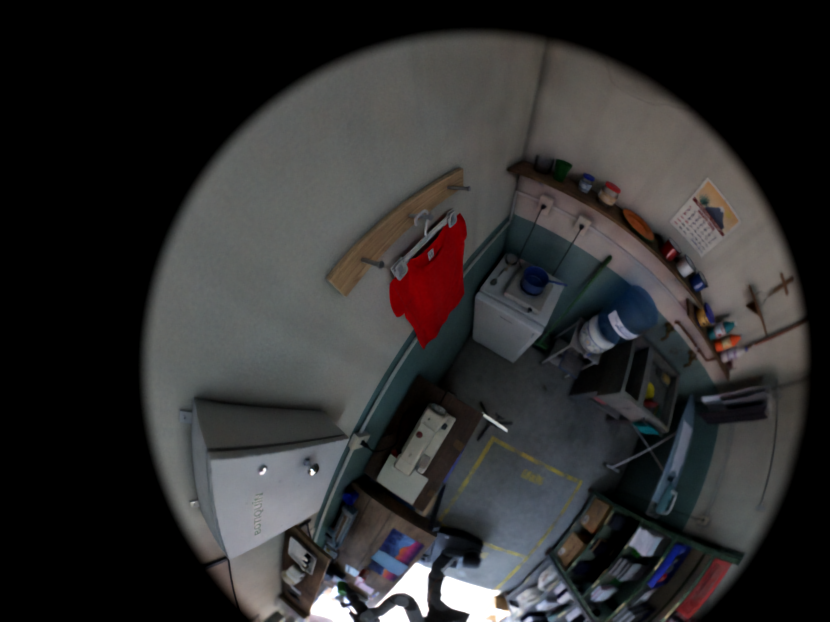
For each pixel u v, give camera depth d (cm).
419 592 132.7
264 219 10.3
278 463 19.8
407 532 83.9
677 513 73.8
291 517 24.3
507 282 121.2
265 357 22.2
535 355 199.7
